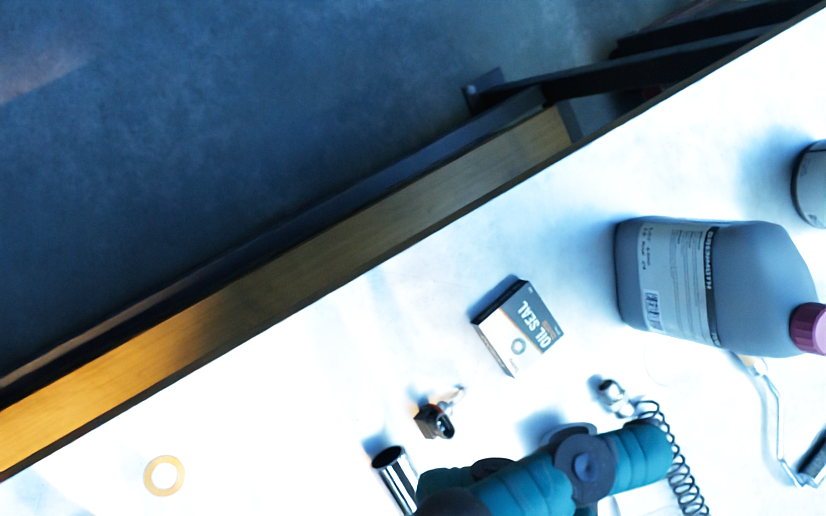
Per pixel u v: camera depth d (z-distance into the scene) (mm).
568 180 837
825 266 957
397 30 1675
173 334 1313
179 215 1557
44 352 1277
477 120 1483
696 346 904
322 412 767
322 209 1399
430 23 1698
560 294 843
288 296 1371
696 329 764
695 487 896
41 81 1463
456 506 206
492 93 1688
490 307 811
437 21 1703
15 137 1455
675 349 895
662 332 814
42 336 1491
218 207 1580
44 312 1490
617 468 224
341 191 1418
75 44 1477
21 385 1260
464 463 819
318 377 763
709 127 890
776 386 945
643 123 862
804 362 956
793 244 711
